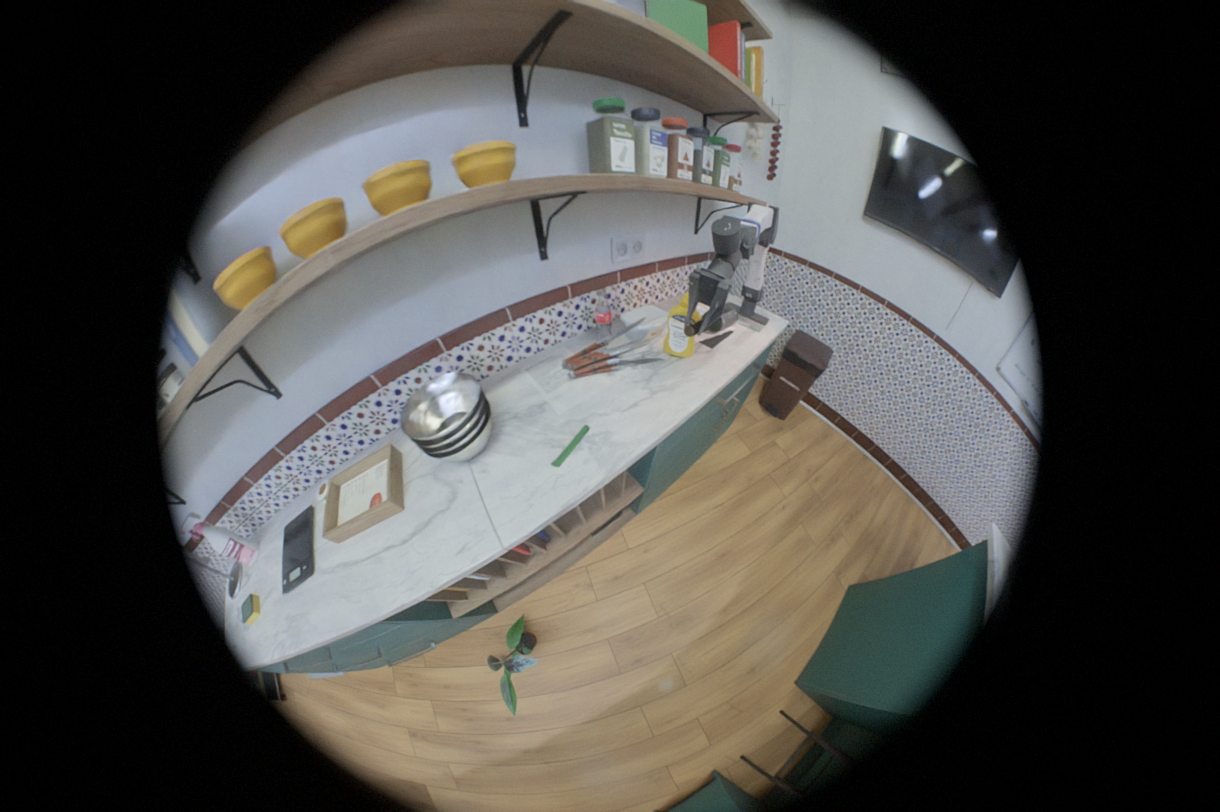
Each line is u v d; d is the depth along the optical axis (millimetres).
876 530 836
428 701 464
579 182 288
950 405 537
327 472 429
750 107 327
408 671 553
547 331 708
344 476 390
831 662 397
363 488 393
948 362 507
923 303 563
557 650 747
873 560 726
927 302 537
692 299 433
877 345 934
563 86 276
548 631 809
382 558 307
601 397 576
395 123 172
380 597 254
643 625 816
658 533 1118
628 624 825
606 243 644
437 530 361
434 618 439
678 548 1054
